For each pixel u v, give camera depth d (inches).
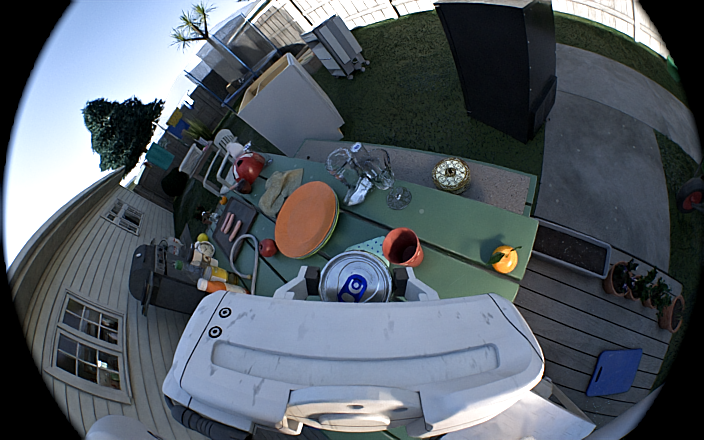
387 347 3.50
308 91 62.53
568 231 26.52
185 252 131.69
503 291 13.66
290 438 38.80
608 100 27.07
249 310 4.17
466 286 15.49
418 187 21.77
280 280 26.57
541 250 29.19
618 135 24.44
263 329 3.75
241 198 42.93
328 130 76.39
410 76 76.89
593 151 29.78
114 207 118.97
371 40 118.01
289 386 2.68
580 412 6.11
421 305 4.46
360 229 23.41
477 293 14.77
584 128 32.43
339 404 2.18
